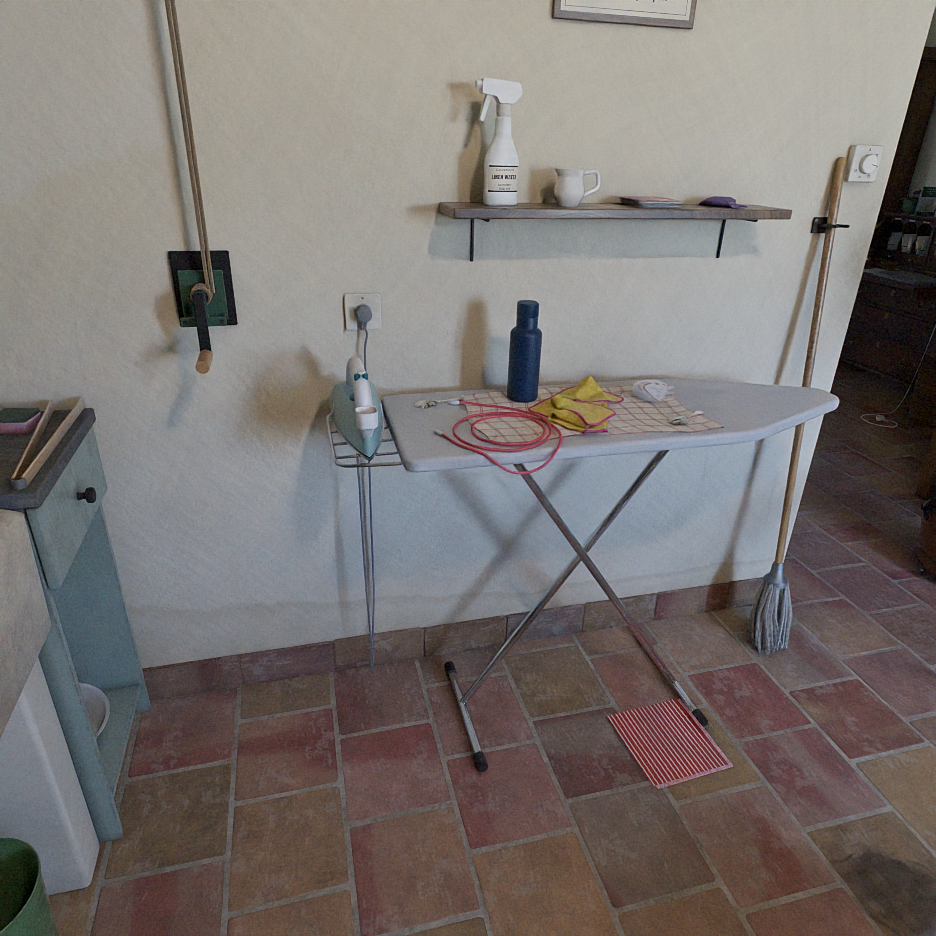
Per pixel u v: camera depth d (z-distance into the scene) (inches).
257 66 51.81
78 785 54.35
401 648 79.50
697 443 55.79
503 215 55.60
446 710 73.51
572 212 56.96
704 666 80.88
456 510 73.73
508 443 52.56
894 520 114.63
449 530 74.62
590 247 64.81
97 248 54.30
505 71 56.36
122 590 66.01
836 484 126.43
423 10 53.01
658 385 64.37
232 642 73.65
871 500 120.93
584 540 80.14
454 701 74.73
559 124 59.27
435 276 62.20
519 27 55.23
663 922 53.97
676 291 69.16
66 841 52.31
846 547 106.34
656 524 81.95
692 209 59.65
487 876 56.97
